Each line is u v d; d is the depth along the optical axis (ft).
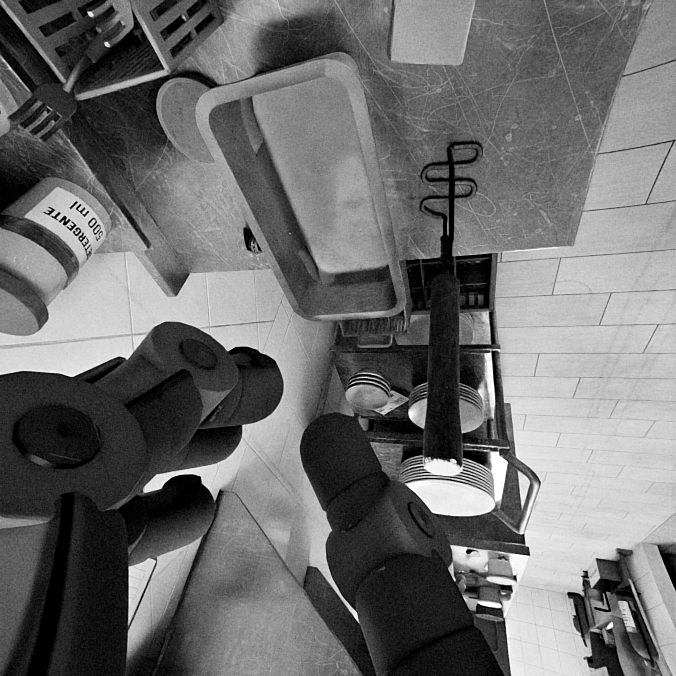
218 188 1.962
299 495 4.272
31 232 1.349
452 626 0.214
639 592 12.720
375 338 6.137
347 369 4.995
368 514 0.264
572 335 6.312
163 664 2.316
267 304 3.576
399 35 1.344
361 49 1.437
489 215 1.827
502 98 1.477
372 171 1.413
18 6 1.190
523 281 5.673
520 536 5.822
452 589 0.230
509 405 7.091
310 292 2.105
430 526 0.269
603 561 14.015
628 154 4.254
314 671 2.134
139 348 0.206
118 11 1.009
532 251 5.285
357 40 1.419
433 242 1.982
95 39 1.314
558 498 11.009
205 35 1.345
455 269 3.870
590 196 4.629
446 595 0.225
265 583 2.442
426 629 0.212
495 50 1.379
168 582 2.387
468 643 0.208
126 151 1.902
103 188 1.513
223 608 2.411
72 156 1.432
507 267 5.536
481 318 5.435
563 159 1.600
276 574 2.458
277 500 3.759
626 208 4.673
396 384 5.063
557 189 1.692
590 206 4.716
